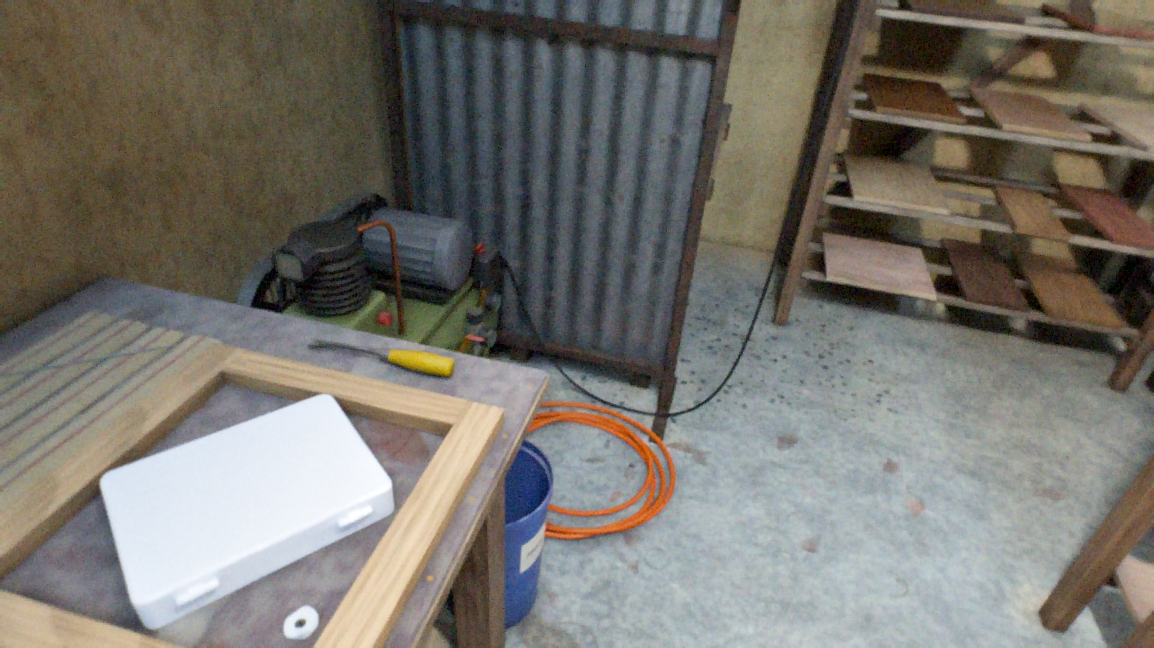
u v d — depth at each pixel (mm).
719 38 1487
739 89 2612
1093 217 2190
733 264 2836
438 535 668
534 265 1904
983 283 2358
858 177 2328
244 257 1341
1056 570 1649
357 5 1543
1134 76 2286
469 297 1732
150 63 1046
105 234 1029
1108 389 2298
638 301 1886
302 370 843
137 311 959
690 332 2385
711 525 1679
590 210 1772
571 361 2191
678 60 1532
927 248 2762
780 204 2812
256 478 674
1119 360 2454
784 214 2831
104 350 880
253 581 622
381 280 1612
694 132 1604
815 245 2546
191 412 797
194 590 579
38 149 905
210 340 913
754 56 2537
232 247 1303
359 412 813
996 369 2344
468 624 1086
